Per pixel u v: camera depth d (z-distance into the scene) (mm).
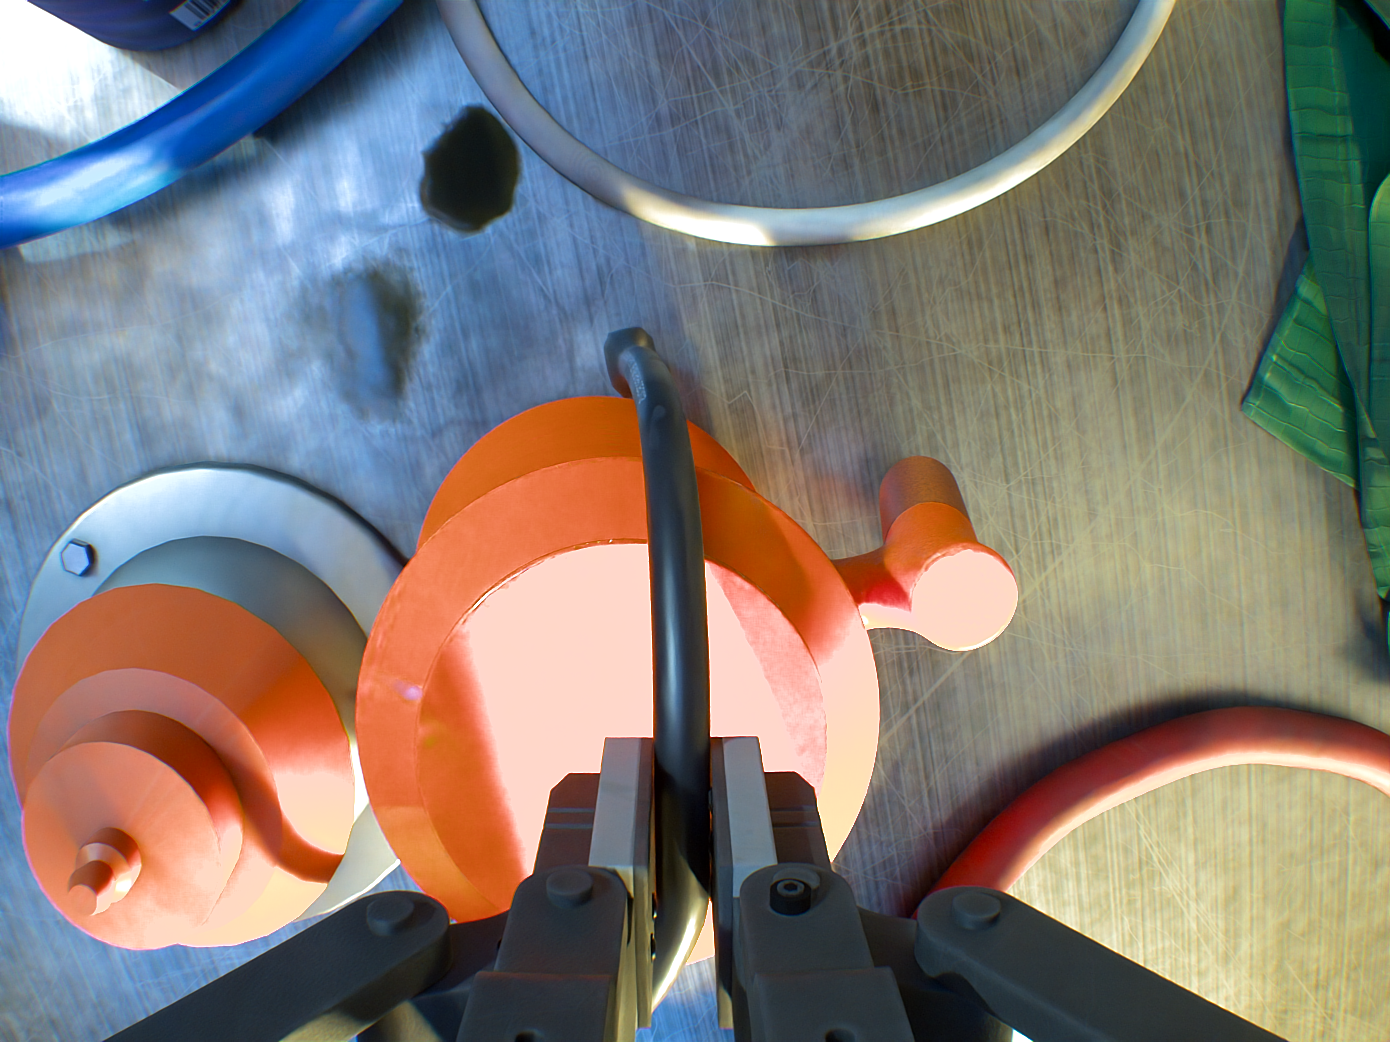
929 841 321
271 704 230
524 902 116
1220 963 345
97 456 274
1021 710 318
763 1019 90
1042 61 288
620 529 174
